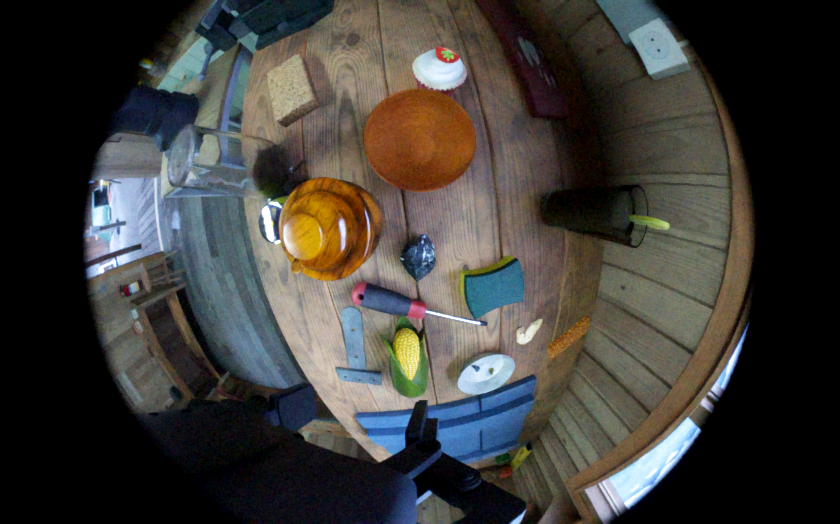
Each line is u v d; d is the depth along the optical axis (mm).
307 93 176
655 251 166
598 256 283
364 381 295
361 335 273
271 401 67
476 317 251
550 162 243
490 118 226
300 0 104
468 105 221
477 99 219
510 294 248
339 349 280
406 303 245
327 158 224
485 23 184
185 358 917
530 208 255
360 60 195
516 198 251
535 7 163
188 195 333
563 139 236
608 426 174
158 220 877
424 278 264
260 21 105
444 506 410
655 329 150
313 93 185
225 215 1008
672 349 98
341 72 197
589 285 294
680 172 92
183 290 1078
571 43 181
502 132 231
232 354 1260
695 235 82
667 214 134
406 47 194
